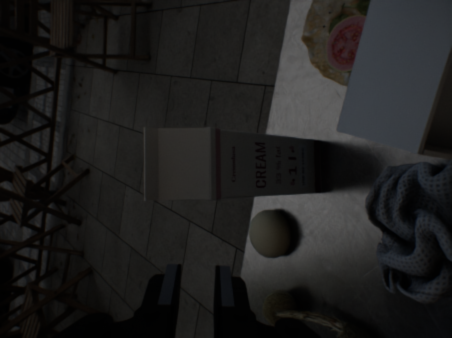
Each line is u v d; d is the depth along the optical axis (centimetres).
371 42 12.6
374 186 40.1
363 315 43.6
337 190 46.2
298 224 50.4
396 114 11.2
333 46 42.9
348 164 45.2
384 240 39.8
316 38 48.1
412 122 10.6
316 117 48.6
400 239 39.9
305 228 49.6
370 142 43.2
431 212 38.0
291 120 51.5
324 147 47.6
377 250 40.3
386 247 39.9
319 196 48.1
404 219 38.0
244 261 57.8
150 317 13.6
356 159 44.4
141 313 13.8
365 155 43.6
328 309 47.0
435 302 38.1
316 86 48.7
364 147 43.7
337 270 46.1
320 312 47.8
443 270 34.8
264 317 54.7
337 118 46.3
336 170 46.3
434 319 38.2
